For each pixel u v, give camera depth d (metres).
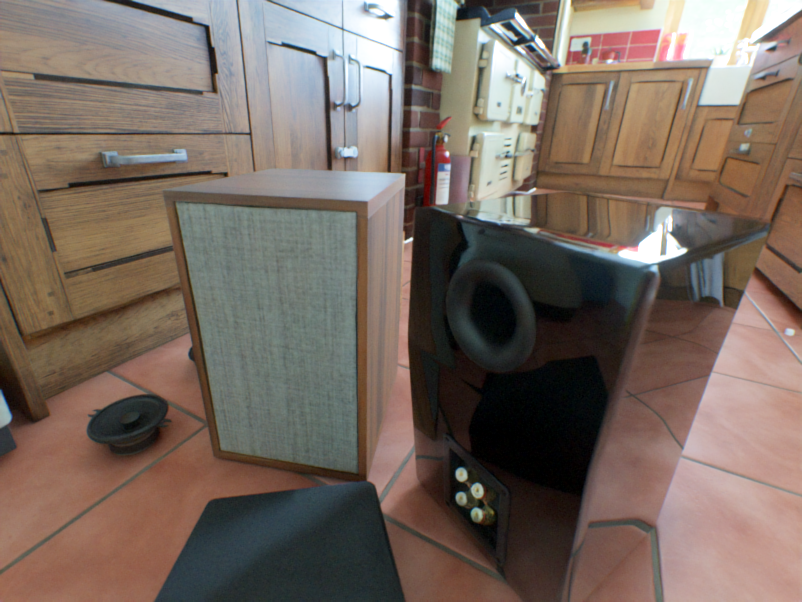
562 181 3.243
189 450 0.585
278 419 0.519
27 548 0.447
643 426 0.309
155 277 0.758
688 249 0.256
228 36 0.789
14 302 0.576
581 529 0.310
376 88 1.309
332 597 0.280
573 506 0.297
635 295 0.224
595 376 0.255
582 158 3.064
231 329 0.477
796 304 1.088
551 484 0.310
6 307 0.569
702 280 0.271
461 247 0.336
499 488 0.371
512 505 0.365
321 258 0.419
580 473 0.281
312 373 0.479
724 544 0.467
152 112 0.691
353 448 0.513
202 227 0.432
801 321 1.038
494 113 1.806
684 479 0.554
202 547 0.341
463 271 0.333
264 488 0.526
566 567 0.327
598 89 2.873
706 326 0.313
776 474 0.565
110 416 0.591
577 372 0.266
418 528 0.478
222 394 0.521
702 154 2.709
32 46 0.543
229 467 0.557
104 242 0.674
